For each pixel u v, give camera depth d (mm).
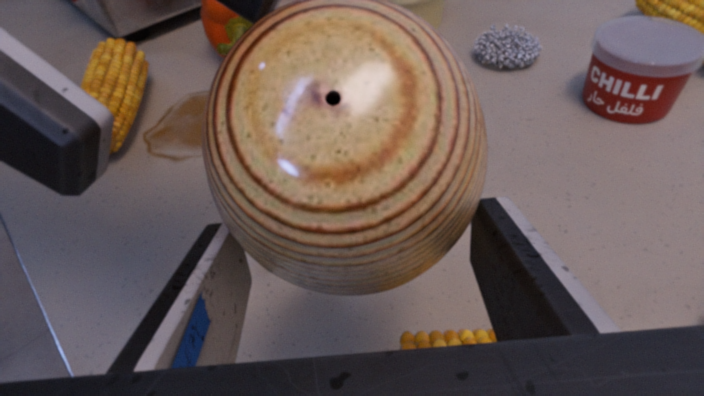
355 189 62
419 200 65
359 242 66
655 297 234
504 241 91
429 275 255
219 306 96
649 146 313
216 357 92
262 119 63
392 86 62
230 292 104
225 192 70
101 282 272
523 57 408
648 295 235
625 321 226
